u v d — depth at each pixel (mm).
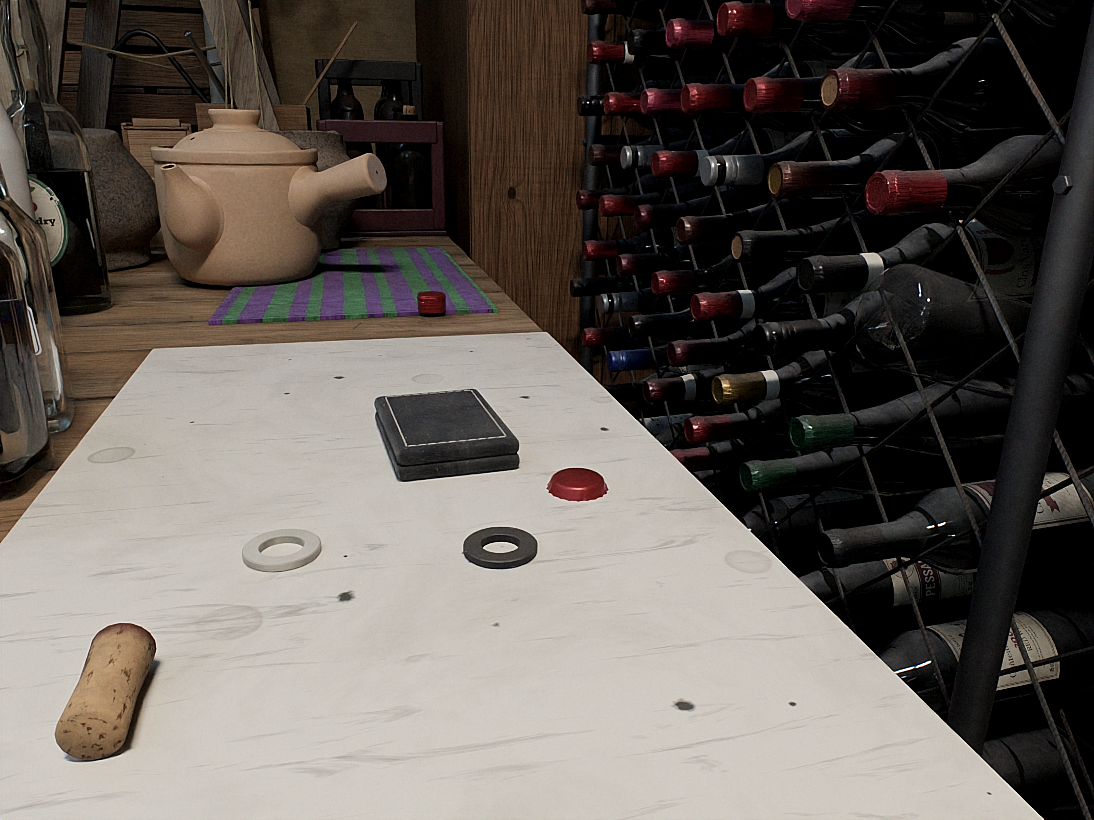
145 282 990
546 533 386
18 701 269
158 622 313
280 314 820
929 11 671
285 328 783
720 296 885
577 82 1417
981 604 572
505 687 280
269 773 241
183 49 1981
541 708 270
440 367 645
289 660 292
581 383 612
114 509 402
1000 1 564
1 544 367
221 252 918
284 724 261
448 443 443
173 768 242
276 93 1583
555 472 454
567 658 296
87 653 294
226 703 270
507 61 1379
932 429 721
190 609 321
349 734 257
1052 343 507
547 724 263
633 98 1142
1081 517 689
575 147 1451
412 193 1424
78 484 429
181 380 602
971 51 592
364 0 2101
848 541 666
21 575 343
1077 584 809
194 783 237
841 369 841
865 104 629
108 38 1489
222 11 1253
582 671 289
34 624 310
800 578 867
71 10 1658
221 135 916
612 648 302
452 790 236
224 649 297
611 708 271
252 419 526
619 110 1142
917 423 720
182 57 1735
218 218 899
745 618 322
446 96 1656
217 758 247
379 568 353
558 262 1508
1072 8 551
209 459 463
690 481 446
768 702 275
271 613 320
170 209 873
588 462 468
